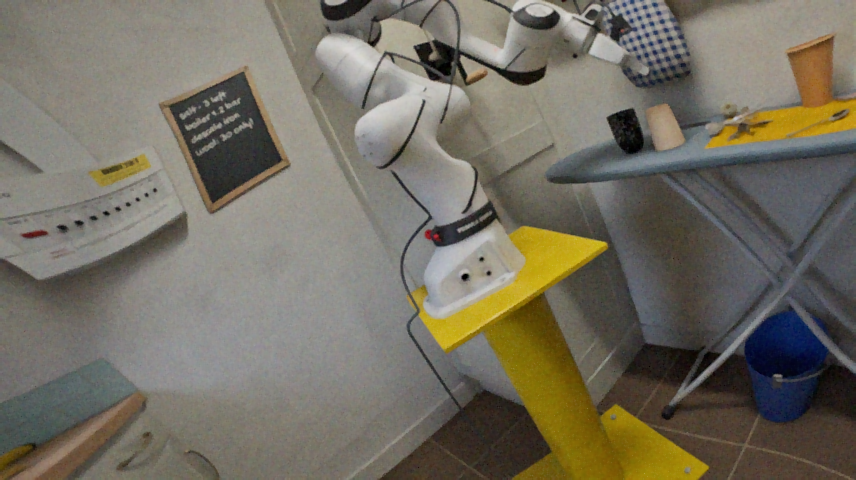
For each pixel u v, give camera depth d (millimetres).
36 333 848
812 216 742
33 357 847
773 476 767
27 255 787
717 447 964
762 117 714
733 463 876
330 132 1342
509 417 1575
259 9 1178
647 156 819
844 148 436
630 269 1472
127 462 751
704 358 1337
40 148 830
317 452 1356
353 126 1202
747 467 835
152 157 932
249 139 1214
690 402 1197
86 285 894
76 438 750
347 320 1468
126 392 940
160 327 1015
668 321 1464
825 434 783
